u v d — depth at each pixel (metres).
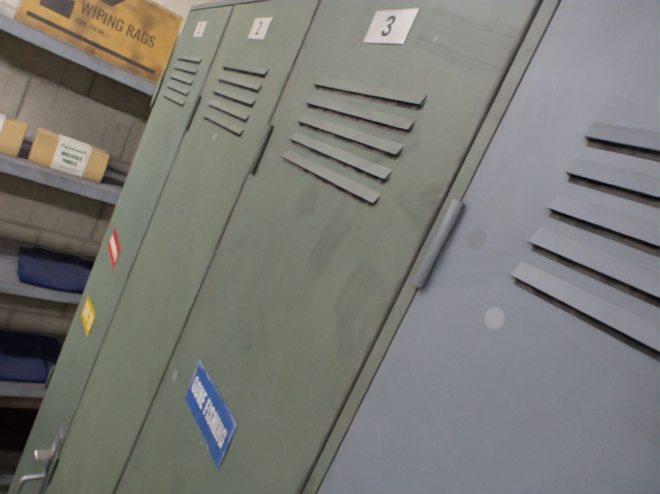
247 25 0.692
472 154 0.304
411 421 0.284
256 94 0.600
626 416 0.199
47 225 2.087
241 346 0.466
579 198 0.239
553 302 0.236
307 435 0.355
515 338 0.247
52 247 2.130
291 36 0.562
